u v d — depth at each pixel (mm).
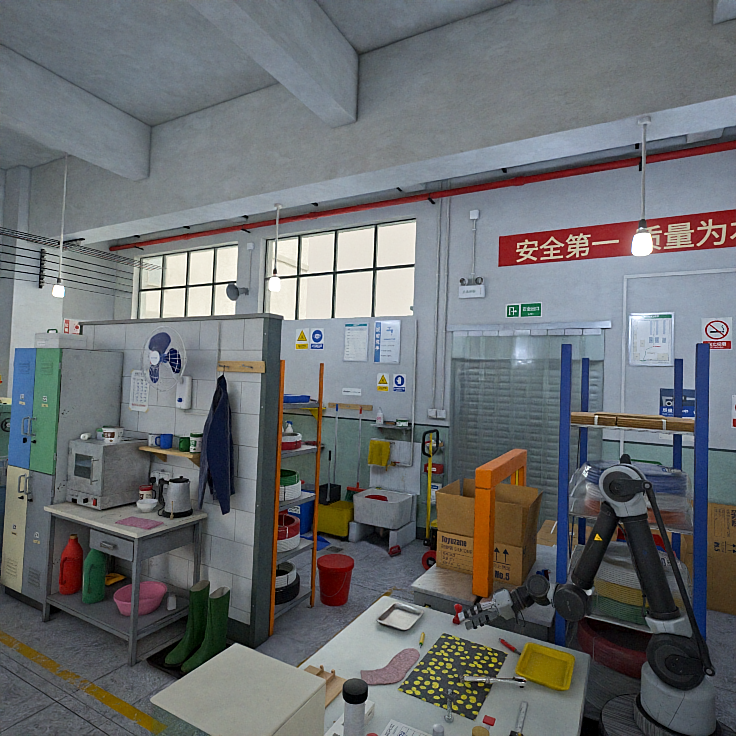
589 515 1739
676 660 1202
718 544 3626
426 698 1279
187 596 3124
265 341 2898
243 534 2914
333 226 5606
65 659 2668
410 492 4967
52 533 3075
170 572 3213
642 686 1279
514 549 2106
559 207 4387
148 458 3291
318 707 890
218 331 3079
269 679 906
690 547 3702
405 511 4722
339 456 5419
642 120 2824
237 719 798
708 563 3630
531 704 1275
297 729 834
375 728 1166
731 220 3751
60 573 3024
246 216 6244
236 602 2916
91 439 3250
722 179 3799
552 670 1426
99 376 3404
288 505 3117
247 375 2959
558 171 4283
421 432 4946
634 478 1305
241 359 2989
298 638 2964
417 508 4929
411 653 1478
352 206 5340
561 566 1717
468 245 4793
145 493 3157
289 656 2770
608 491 1342
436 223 4973
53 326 6453
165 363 2959
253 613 2845
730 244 3747
